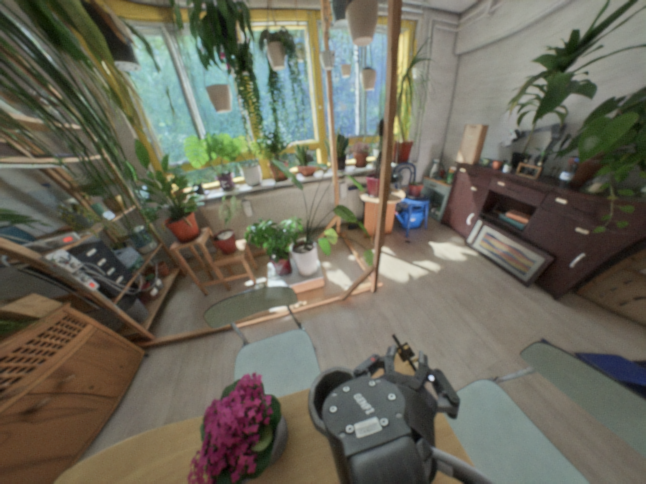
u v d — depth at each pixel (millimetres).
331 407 108
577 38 864
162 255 2066
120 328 1158
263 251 2131
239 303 671
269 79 1047
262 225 1336
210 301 1586
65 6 463
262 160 1908
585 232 1011
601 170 866
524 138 1457
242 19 605
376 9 547
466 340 1117
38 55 554
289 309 782
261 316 1384
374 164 2100
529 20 1157
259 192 2001
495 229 1638
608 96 997
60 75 626
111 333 919
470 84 1781
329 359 1122
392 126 816
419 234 2245
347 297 1477
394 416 91
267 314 1397
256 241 1365
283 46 858
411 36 1599
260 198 1966
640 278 991
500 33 1312
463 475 106
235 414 233
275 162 1130
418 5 1420
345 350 1164
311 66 1576
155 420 823
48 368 674
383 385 120
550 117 1237
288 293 699
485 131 1547
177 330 1330
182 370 1065
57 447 674
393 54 643
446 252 1909
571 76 859
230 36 613
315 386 305
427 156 2435
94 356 807
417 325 1261
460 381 921
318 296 1570
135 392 934
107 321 1180
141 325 1198
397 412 93
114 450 323
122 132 1317
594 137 797
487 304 1320
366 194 1934
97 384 792
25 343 649
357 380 132
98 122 676
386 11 1396
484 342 1083
